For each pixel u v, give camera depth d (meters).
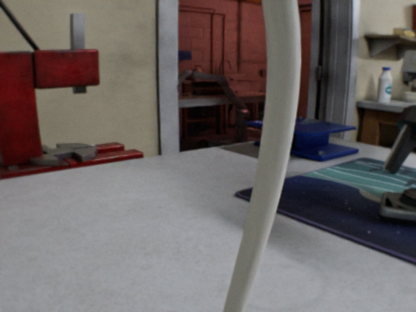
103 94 1.015
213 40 4.824
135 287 0.209
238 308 0.083
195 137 4.483
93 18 0.918
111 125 1.061
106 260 0.241
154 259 0.245
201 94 3.256
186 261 0.243
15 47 0.825
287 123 0.062
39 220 0.303
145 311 0.185
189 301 0.196
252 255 0.075
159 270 0.230
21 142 0.676
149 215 0.322
